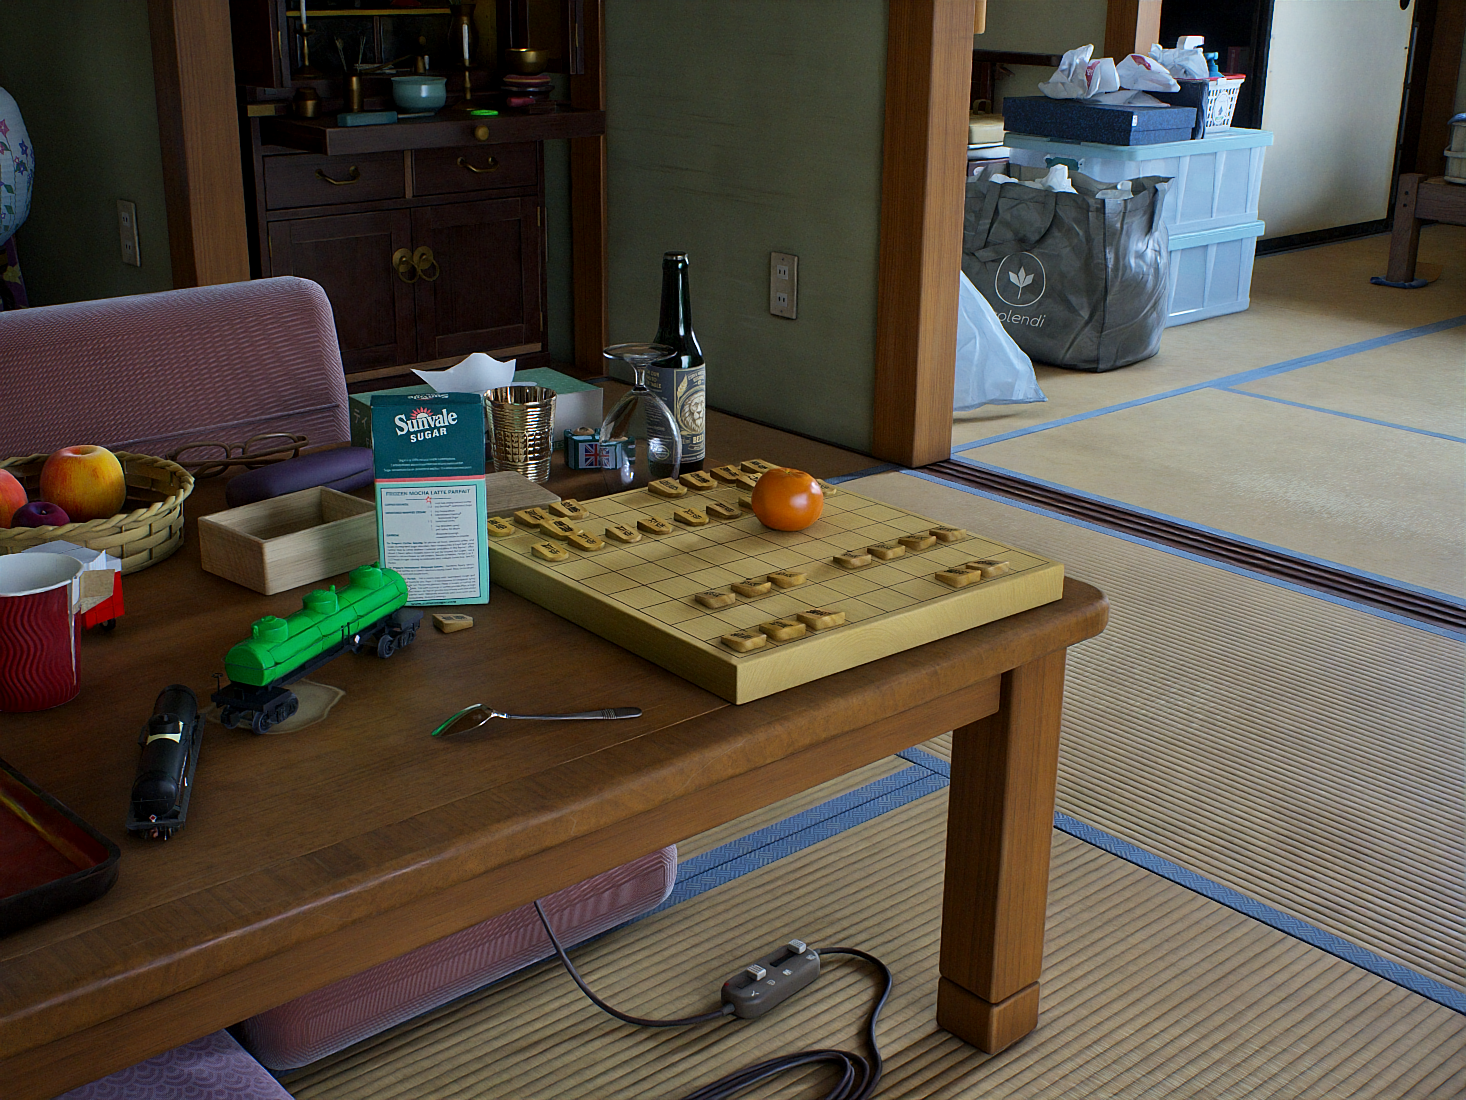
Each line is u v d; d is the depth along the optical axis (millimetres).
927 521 1609
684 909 1880
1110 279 4168
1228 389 4111
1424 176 5308
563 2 3807
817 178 3509
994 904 1587
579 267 4134
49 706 1275
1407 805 2128
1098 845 2023
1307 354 4477
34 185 3982
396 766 1195
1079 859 1992
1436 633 2661
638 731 1252
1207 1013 1708
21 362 1886
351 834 1104
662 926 1847
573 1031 1668
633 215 3969
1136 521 3163
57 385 1911
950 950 1644
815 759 1382
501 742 1232
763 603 1405
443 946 1658
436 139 3518
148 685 1318
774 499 1552
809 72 3465
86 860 1051
